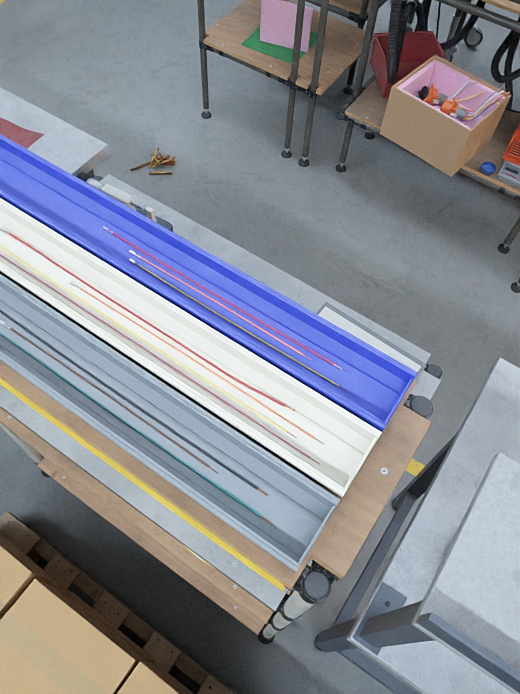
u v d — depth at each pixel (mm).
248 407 676
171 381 657
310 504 619
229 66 2897
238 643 1591
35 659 1163
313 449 655
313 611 1639
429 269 2282
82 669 1158
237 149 2589
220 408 642
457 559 565
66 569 1559
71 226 809
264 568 593
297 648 1589
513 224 2422
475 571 560
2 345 709
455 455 999
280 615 920
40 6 3119
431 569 901
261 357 699
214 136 2628
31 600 1220
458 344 2110
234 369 702
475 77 1957
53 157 1332
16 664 1157
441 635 515
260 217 2387
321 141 2637
